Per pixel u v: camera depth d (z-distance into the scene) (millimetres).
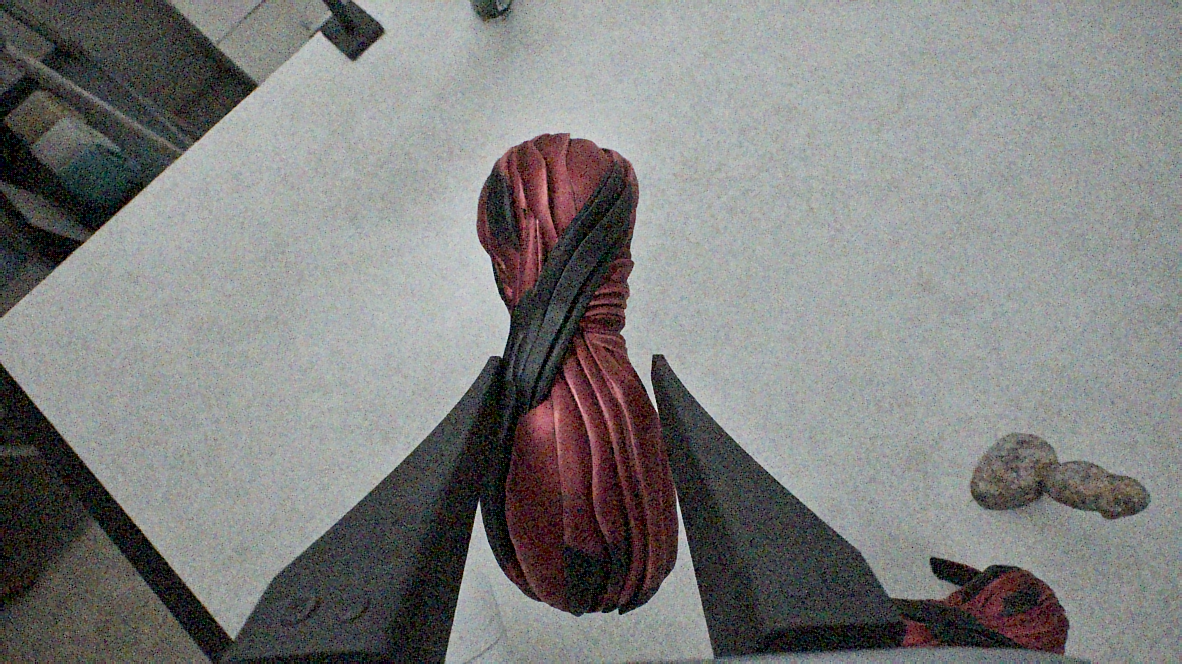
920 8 576
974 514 470
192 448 511
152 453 511
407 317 529
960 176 535
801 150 548
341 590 66
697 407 118
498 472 136
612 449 133
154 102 1156
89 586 1291
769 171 545
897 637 66
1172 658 441
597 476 126
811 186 540
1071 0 571
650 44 581
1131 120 540
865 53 568
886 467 481
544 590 134
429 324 526
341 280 540
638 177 549
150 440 514
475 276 535
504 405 139
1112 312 501
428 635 74
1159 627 446
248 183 566
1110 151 534
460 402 118
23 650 1267
